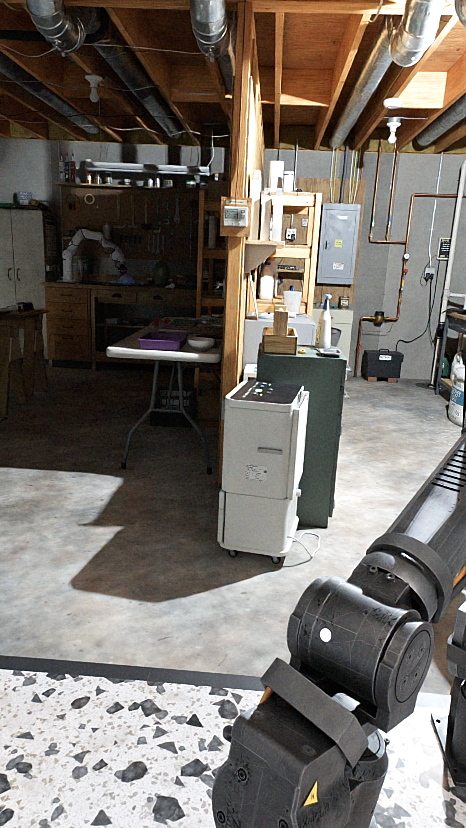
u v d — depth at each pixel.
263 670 1.849
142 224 6.393
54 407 4.799
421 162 6.143
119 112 6.002
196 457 3.762
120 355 3.135
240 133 2.801
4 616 2.063
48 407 4.790
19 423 4.319
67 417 4.530
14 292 6.338
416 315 6.540
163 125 5.394
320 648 0.353
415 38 2.571
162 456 3.752
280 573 2.419
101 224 6.482
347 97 4.601
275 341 2.658
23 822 0.577
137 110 5.146
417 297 6.490
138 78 4.112
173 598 2.210
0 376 4.479
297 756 0.302
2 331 4.469
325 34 3.713
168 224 6.403
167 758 0.653
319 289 6.516
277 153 6.207
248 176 2.986
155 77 3.922
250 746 0.316
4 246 6.220
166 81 4.271
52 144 6.330
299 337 3.491
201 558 2.509
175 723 0.701
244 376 3.263
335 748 0.318
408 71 3.684
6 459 3.577
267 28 3.657
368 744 0.348
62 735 0.678
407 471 3.686
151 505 3.014
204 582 2.327
